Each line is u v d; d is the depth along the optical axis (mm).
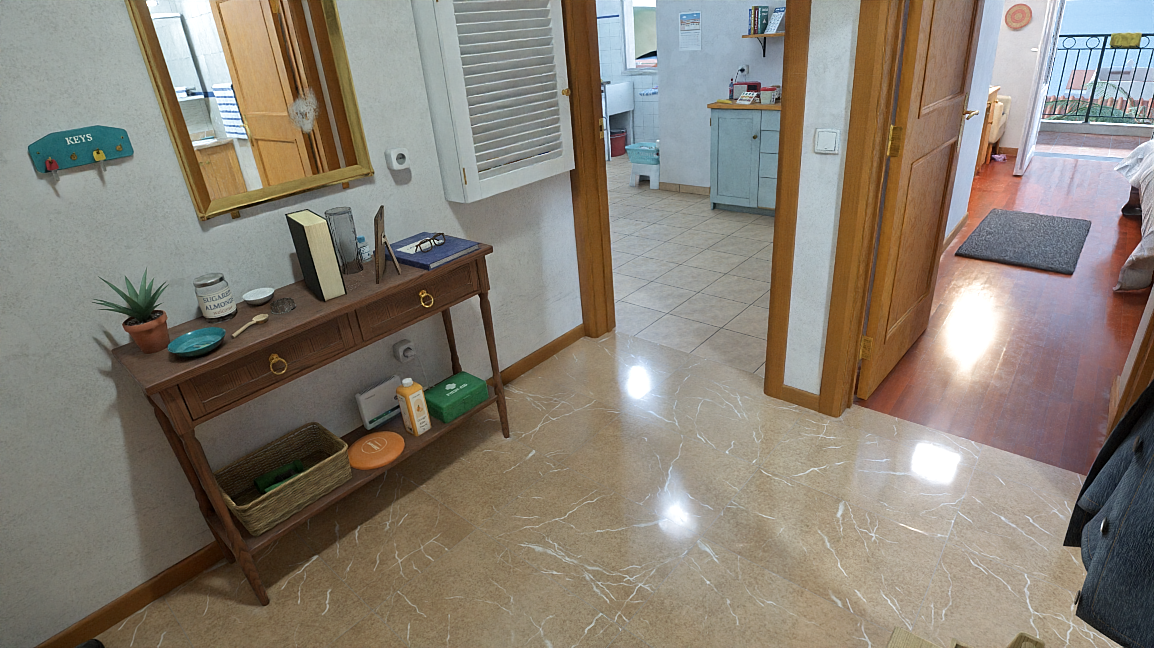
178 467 1748
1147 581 581
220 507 1552
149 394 1342
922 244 2451
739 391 2528
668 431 2323
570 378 2737
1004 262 3489
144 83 1471
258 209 1758
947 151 2389
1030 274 3322
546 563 1791
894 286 2246
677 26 4927
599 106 2668
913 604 1552
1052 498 1830
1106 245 3610
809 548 1754
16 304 1377
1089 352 2553
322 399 2064
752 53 4605
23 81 1294
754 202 4626
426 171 2170
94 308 1501
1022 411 2233
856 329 2191
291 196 1823
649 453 2214
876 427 2232
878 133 1856
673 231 4514
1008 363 2535
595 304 2987
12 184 1322
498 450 2304
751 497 1965
